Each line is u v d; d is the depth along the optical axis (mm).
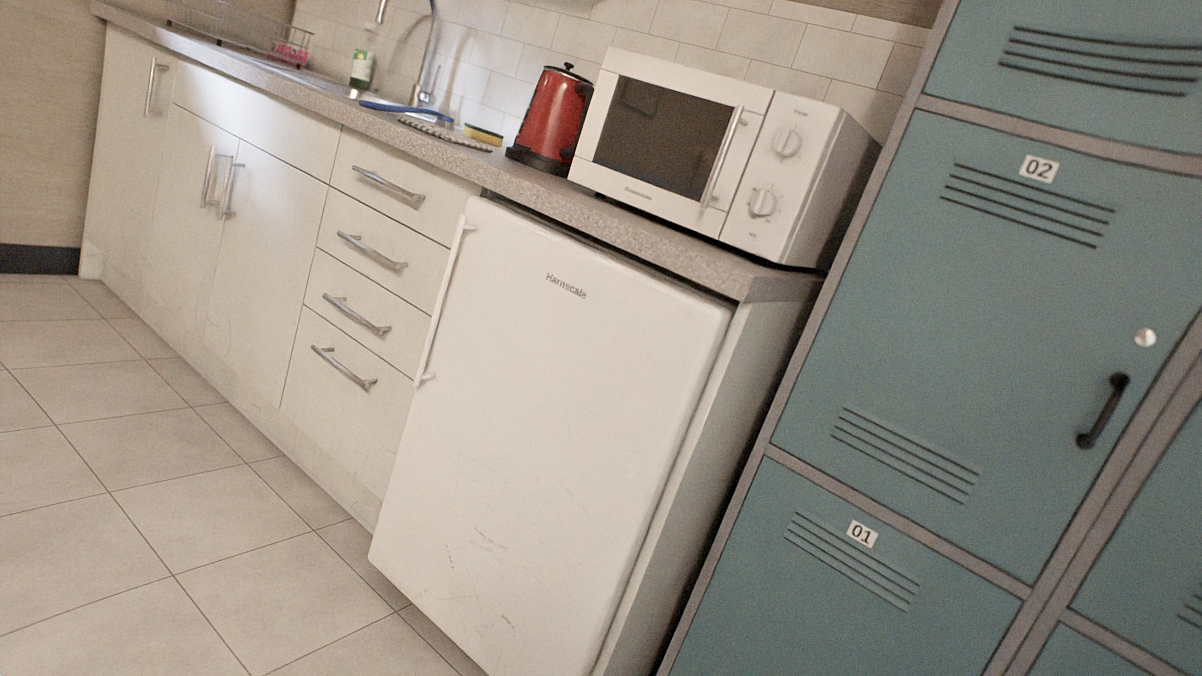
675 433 1004
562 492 1119
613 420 1057
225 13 2345
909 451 978
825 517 1049
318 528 1517
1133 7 819
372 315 1432
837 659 1046
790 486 1077
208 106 1771
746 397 1140
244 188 1686
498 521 1201
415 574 1328
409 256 1361
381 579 1432
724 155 1069
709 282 957
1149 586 832
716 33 1587
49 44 2030
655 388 1013
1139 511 832
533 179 1207
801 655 1078
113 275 2285
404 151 1357
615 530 1063
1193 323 798
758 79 1536
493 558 1211
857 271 1008
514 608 1187
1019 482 902
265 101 1622
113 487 1416
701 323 966
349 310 1408
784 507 1084
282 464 1696
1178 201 801
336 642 1239
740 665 1137
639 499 1036
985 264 915
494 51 1969
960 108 923
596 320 1068
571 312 1094
